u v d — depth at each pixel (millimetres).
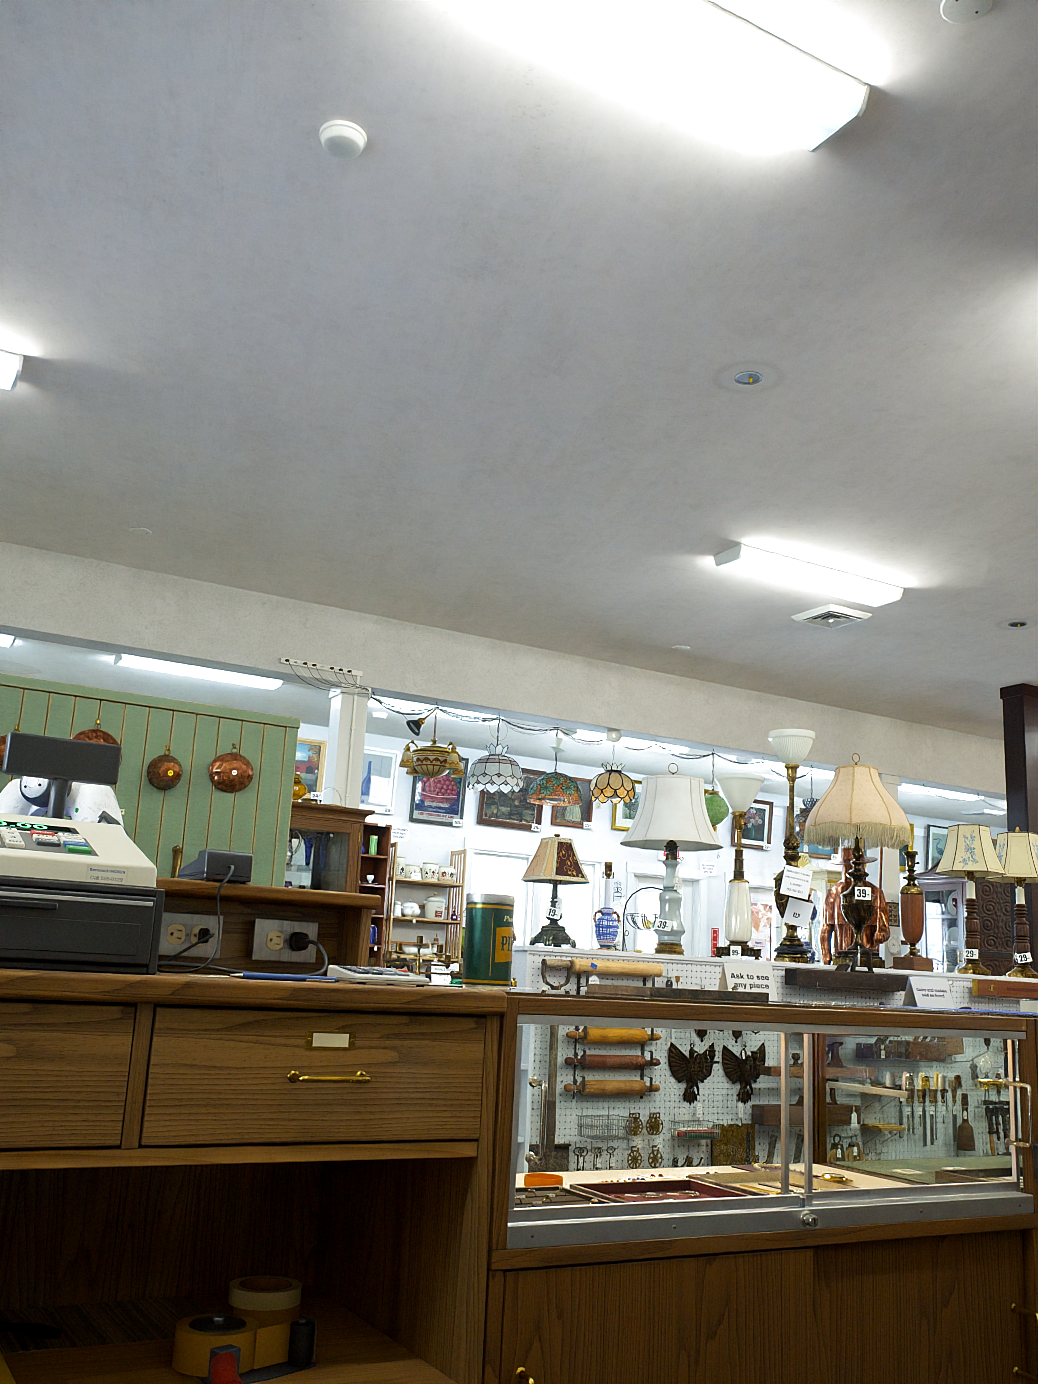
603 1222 1722
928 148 3510
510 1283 1643
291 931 2132
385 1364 1669
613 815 12644
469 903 2156
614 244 4041
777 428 5301
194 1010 1494
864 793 5884
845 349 4625
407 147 3617
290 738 4850
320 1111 1550
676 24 3013
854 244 3976
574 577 7389
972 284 4164
